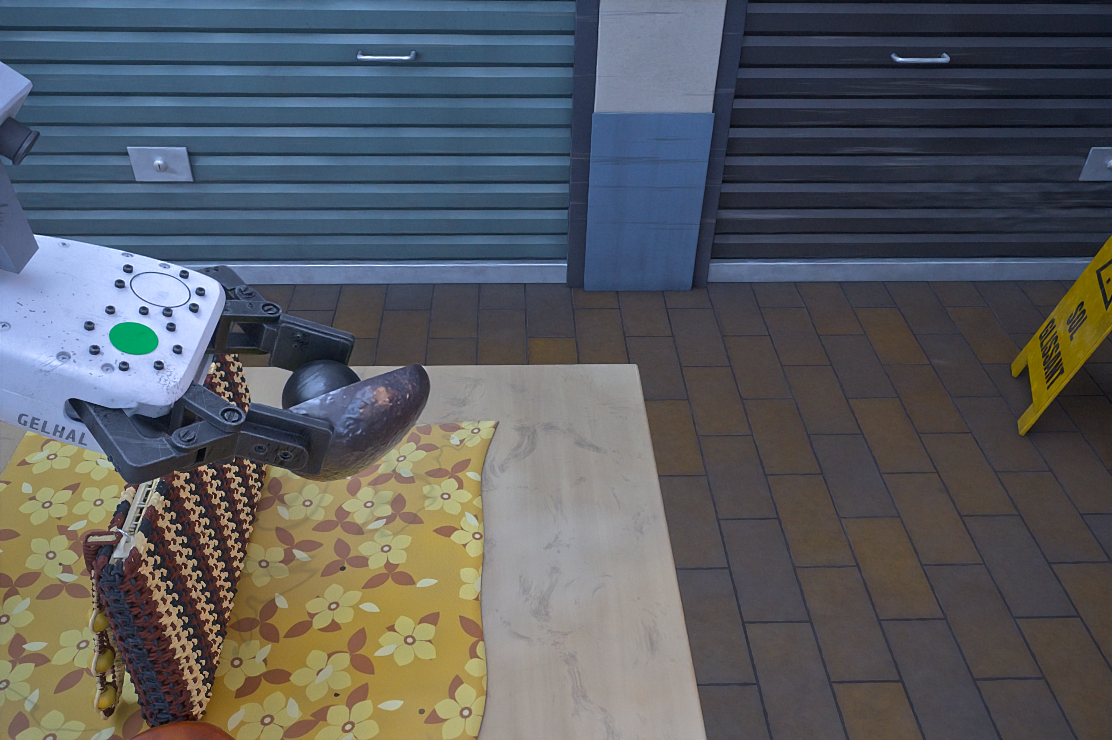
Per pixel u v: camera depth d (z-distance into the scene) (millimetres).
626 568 746
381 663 672
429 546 758
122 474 399
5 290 414
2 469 820
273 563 742
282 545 757
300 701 647
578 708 648
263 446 434
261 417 431
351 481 815
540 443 859
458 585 728
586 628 700
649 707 650
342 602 714
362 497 800
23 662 668
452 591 723
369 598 717
